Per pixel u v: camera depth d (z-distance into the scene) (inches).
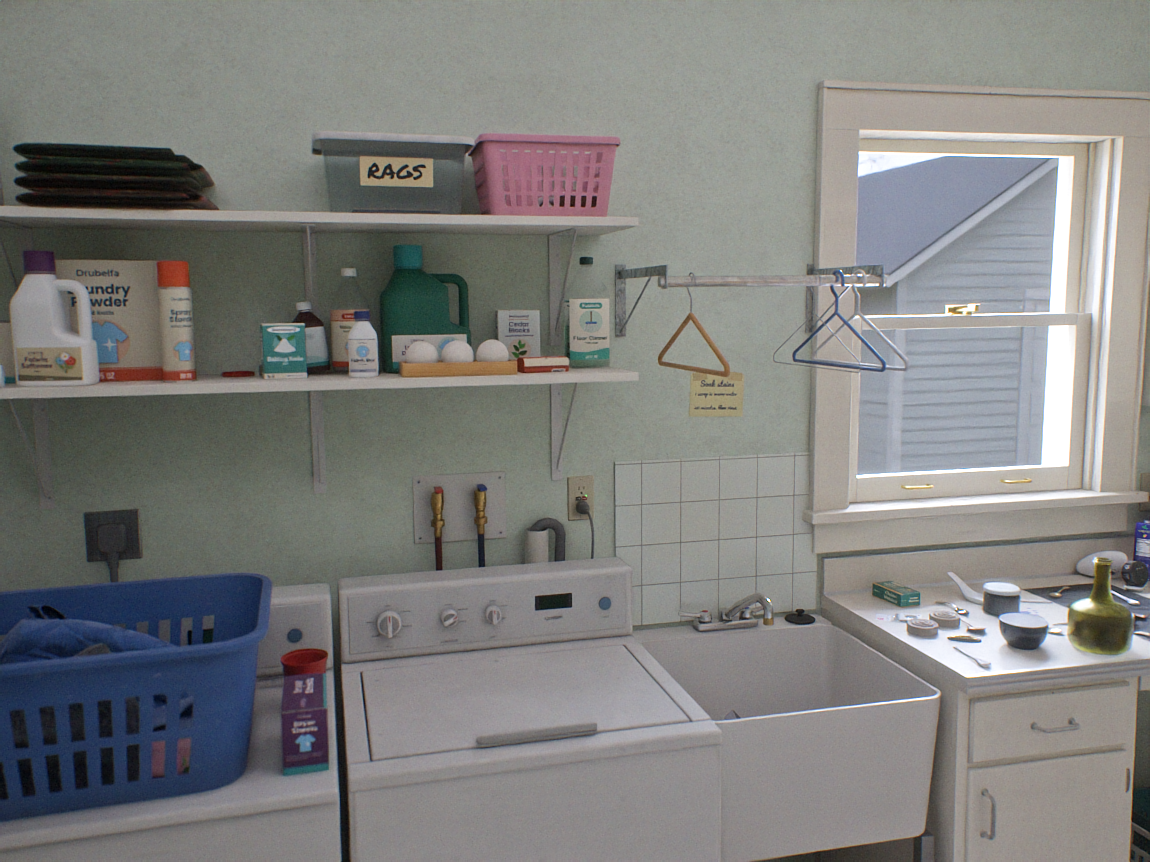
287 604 84.28
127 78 85.18
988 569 112.00
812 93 100.78
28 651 70.11
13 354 80.14
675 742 72.43
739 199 100.21
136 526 89.45
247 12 86.87
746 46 98.46
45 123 84.08
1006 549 112.27
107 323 81.18
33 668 59.74
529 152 92.91
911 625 94.61
